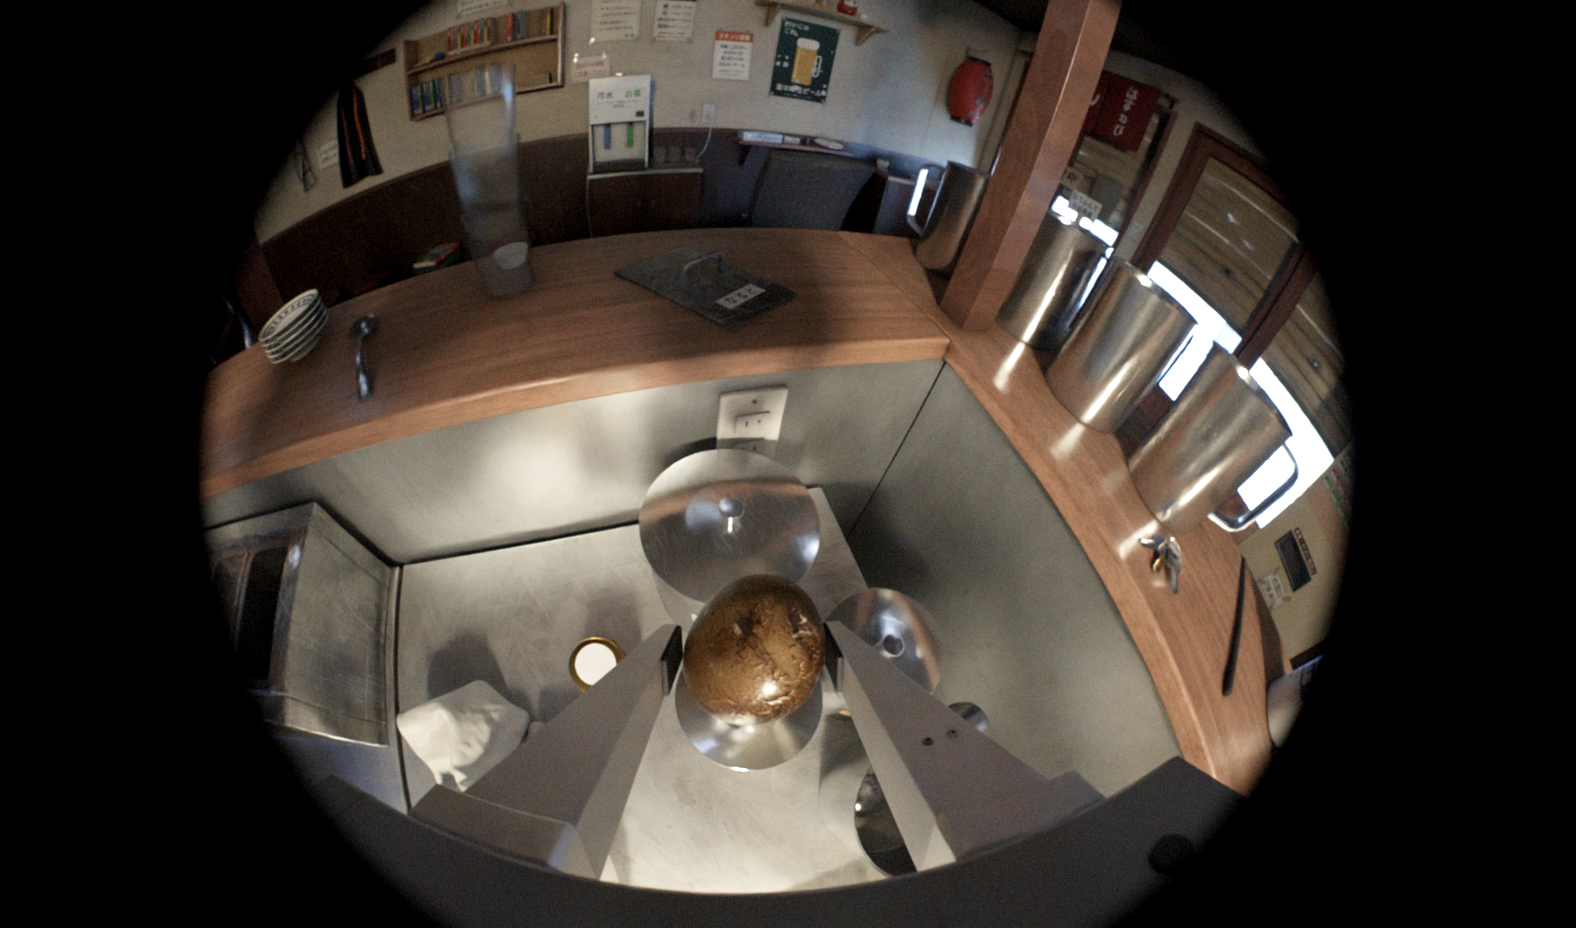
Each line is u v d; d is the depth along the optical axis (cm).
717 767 32.9
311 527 23.2
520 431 32.6
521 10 83.9
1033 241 36.3
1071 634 32.3
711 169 204.3
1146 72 90.9
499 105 126.3
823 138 205.1
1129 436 35.9
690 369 32.1
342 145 86.4
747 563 32.2
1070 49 16.3
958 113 187.3
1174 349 25.4
